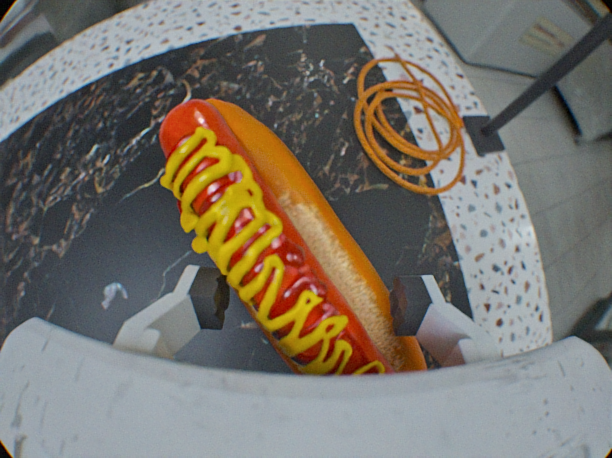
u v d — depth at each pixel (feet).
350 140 0.991
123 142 0.890
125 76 0.951
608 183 4.808
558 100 5.010
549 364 0.167
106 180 0.853
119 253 0.811
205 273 0.311
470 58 4.184
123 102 0.924
